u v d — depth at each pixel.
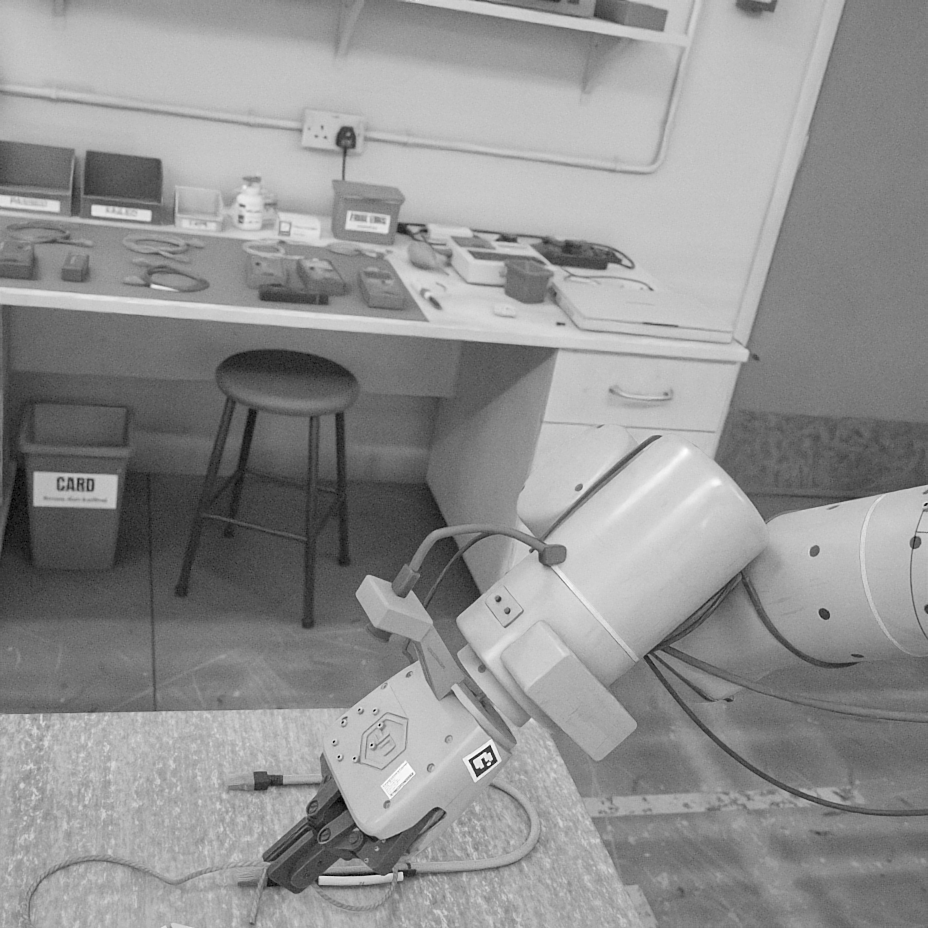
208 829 0.867
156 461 3.090
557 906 0.856
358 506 3.124
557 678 0.683
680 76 2.948
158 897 0.802
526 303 2.485
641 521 0.712
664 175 3.080
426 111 2.853
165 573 2.664
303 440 3.168
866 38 3.049
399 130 2.857
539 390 2.445
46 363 2.735
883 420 3.623
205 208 2.696
